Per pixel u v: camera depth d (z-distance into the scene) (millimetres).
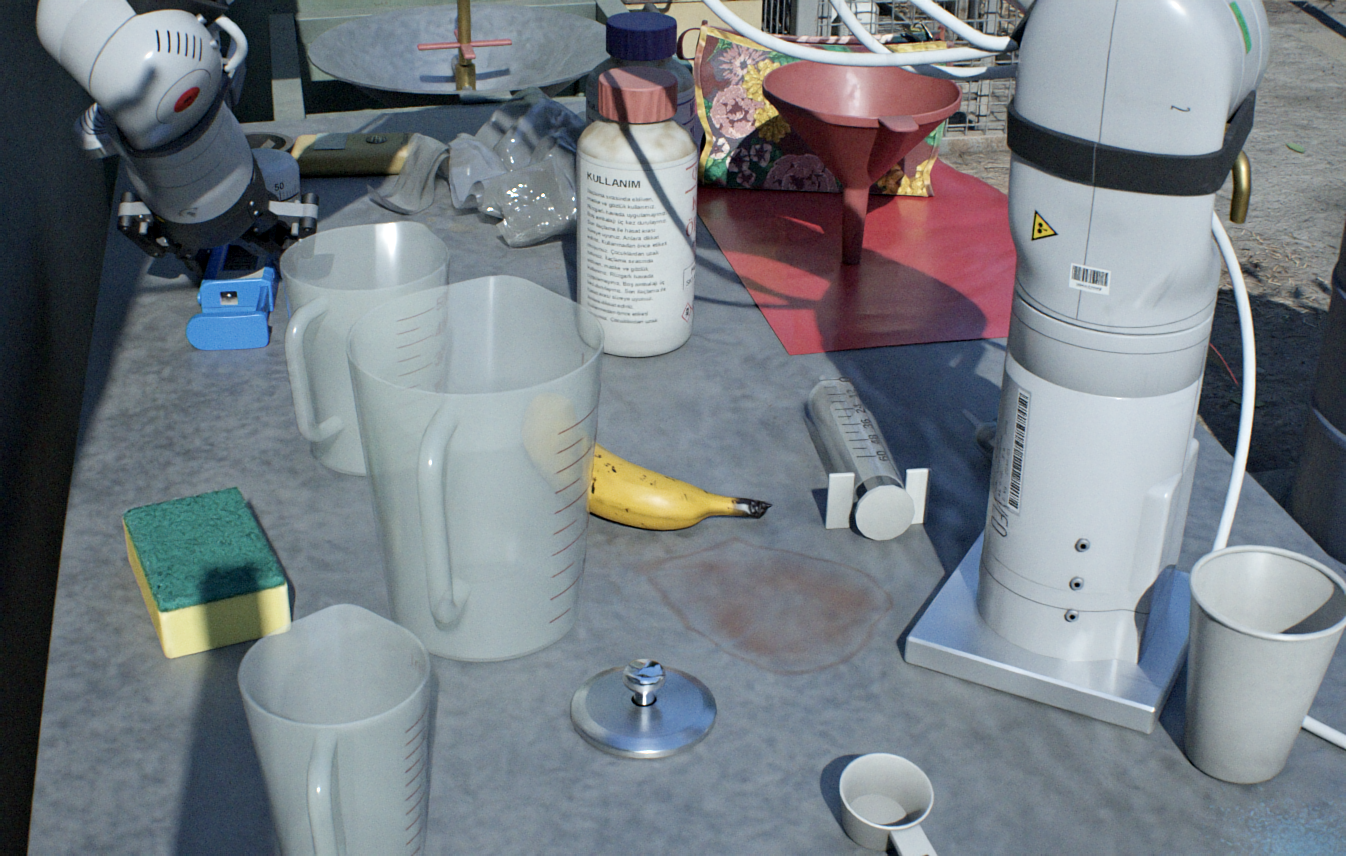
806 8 3829
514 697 831
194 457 1025
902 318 1209
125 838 734
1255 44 723
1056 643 833
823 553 947
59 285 1624
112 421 1062
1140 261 734
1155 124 704
